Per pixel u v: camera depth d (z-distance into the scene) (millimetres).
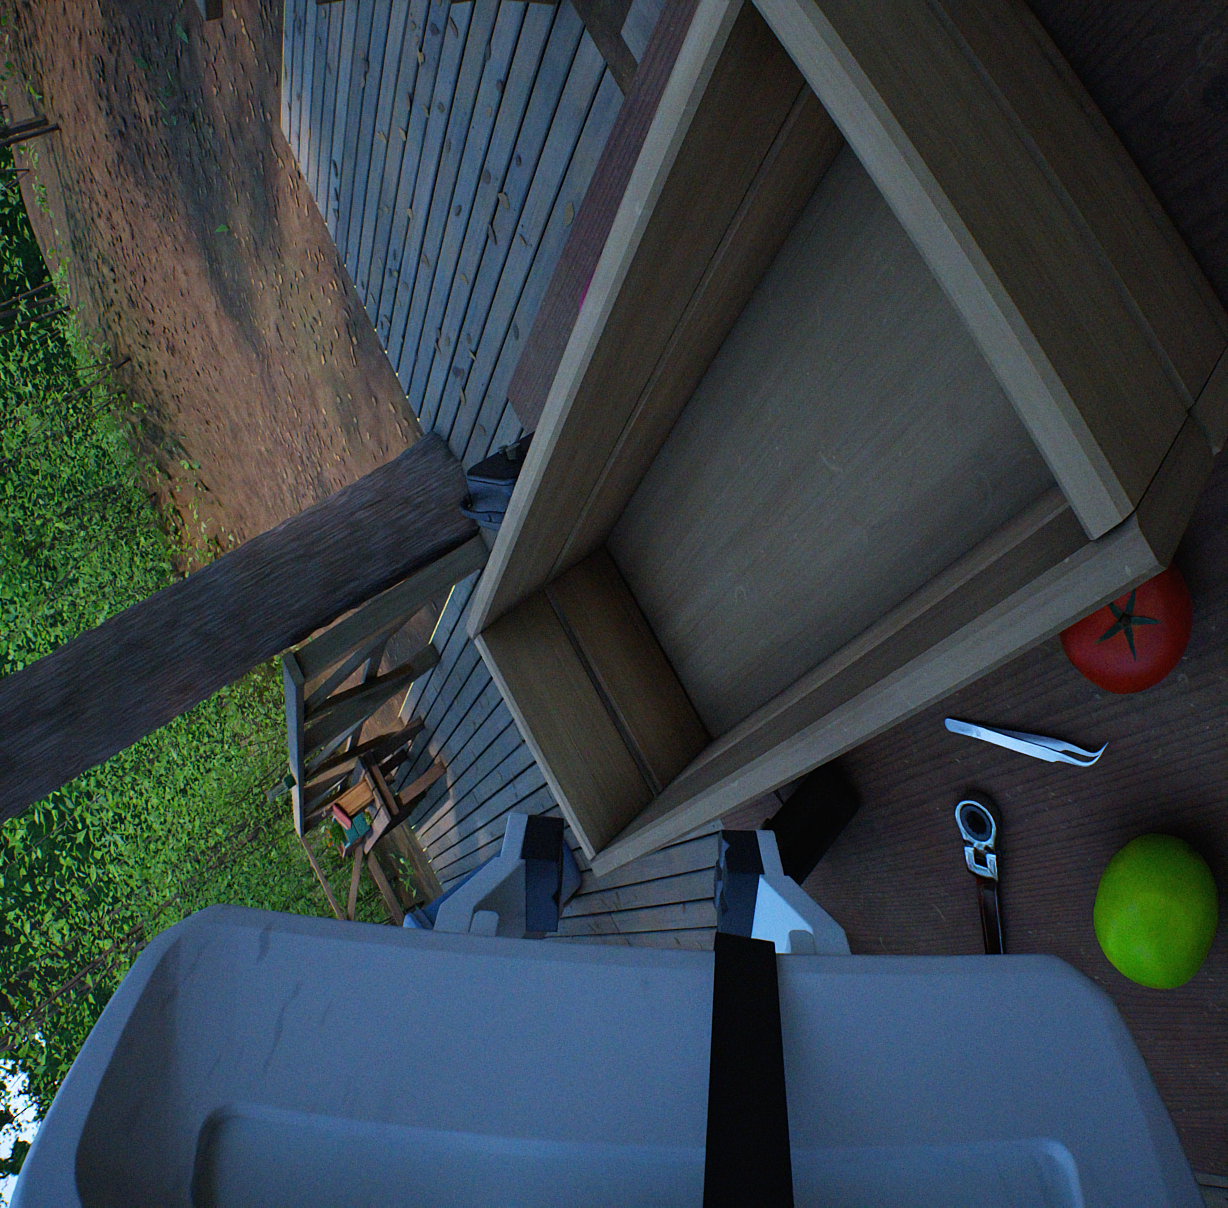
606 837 609
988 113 240
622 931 3363
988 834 497
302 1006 123
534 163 1870
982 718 480
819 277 420
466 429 2724
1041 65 280
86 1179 87
